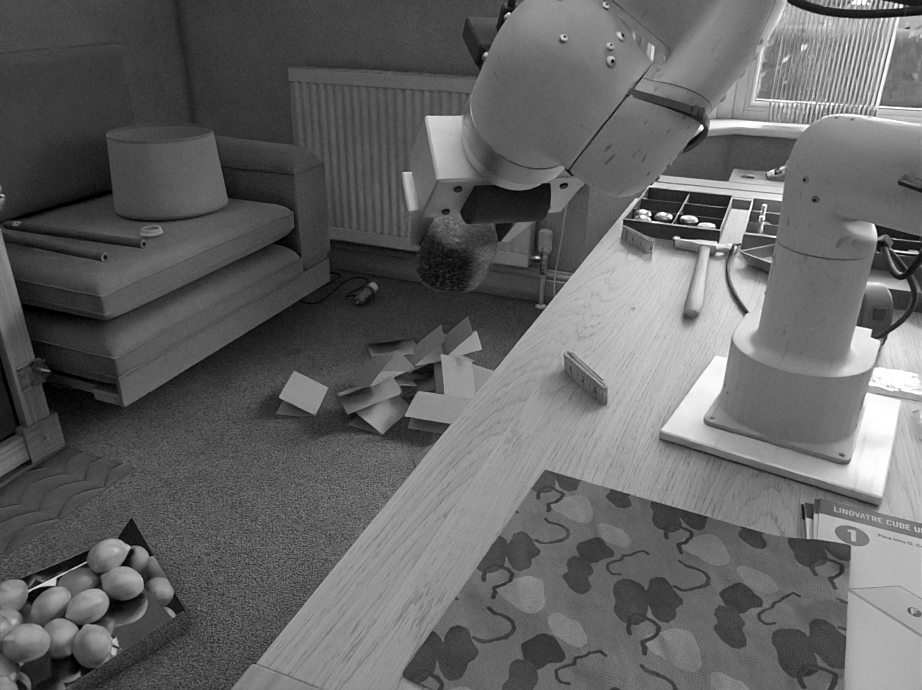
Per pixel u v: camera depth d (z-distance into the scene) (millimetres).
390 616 508
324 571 1446
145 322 1758
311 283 2362
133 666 1241
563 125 411
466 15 2392
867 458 668
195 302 1889
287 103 2767
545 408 759
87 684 1189
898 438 717
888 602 514
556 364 847
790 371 654
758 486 645
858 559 552
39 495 1643
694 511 614
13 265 1710
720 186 2337
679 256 1188
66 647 1232
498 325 2490
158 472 1728
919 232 566
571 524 595
